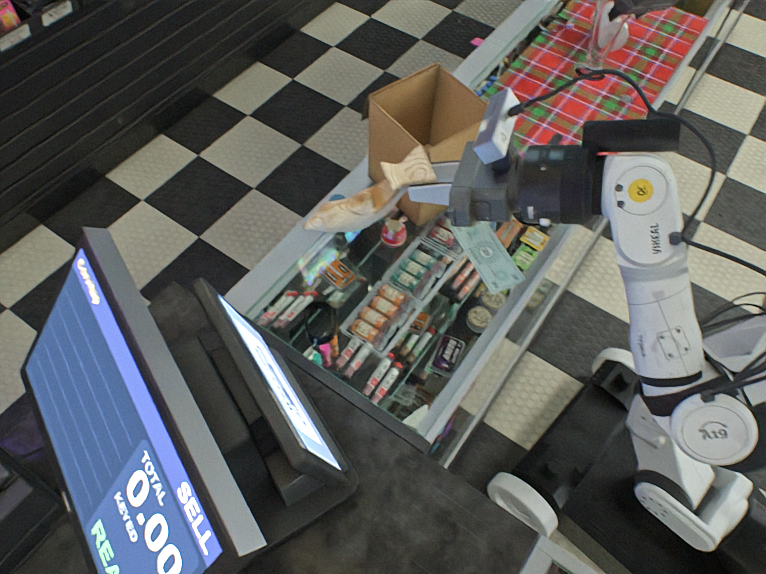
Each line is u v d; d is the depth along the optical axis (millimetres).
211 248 2185
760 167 2485
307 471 598
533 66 1301
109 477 575
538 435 1833
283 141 2494
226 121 2550
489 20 2997
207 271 2129
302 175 2392
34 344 689
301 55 2806
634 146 622
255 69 2742
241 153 2450
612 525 1532
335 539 768
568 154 637
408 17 2993
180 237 2208
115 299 575
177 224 2241
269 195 2331
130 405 552
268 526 754
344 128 2546
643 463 1462
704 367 678
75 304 624
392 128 947
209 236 2214
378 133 993
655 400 649
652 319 637
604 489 1581
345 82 2709
